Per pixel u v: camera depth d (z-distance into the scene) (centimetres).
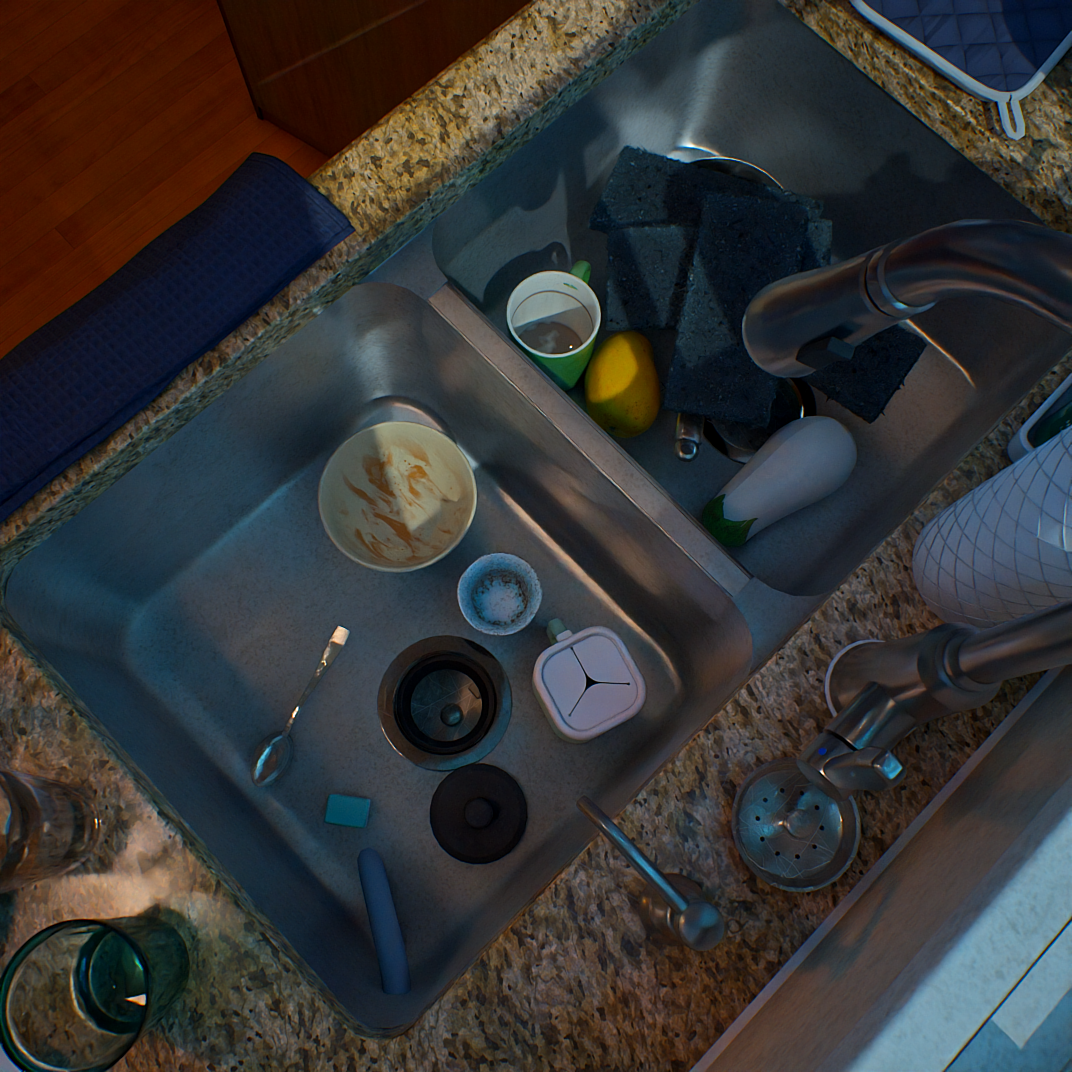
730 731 67.3
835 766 55.9
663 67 90.9
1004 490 58.0
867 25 81.8
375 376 93.0
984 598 62.9
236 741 89.0
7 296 173.6
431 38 133.9
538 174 88.3
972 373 98.6
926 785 66.7
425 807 88.0
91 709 72.7
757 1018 61.6
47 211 177.9
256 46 161.9
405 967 75.8
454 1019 62.4
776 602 73.0
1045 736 61.1
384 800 88.1
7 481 68.8
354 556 87.3
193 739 88.1
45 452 69.8
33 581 75.1
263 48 161.2
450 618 92.3
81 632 83.3
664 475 96.2
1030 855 42.7
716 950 63.8
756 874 63.1
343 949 78.2
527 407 77.5
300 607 92.2
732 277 87.6
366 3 135.5
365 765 88.8
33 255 175.6
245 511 93.3
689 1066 62.1
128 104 183.7
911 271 37.7
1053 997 41.1
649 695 90.8
